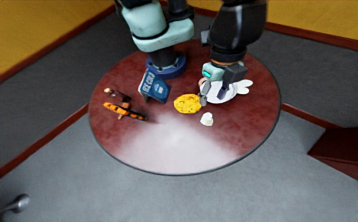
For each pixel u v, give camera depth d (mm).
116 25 1229
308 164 1104
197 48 516
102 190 1300
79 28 1047
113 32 1255
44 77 1127
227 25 112
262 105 371
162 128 394
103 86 515
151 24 278
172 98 434
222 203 1090
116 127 423
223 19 111
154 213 1142
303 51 715
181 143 364
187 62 492
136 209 1179
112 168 1379
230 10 102
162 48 348
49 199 1352
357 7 472
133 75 512
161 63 411
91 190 1319
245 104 381
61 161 1518
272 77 404
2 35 810
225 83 218
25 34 873
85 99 1592
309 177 1066
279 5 598
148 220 1128
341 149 910
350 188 995
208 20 898
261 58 922
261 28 115
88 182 1359
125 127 417
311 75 813
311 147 1153
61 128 1651
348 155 838
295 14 593
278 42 751
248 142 335
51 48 1015
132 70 525
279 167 1130
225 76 163
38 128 1435
